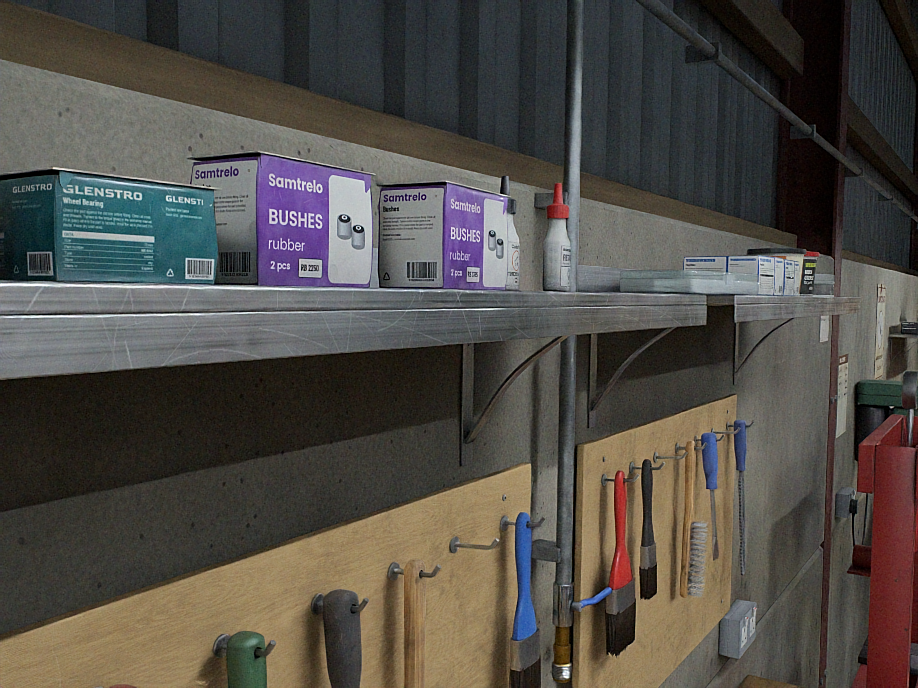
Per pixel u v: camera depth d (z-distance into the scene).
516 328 0.621
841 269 3.200
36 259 0.381
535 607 1.213
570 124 1.135
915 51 6.155
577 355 1.295
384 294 0.490
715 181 2.601
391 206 0.661
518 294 0.622
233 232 0.526
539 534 1.214
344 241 0.582
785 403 2.501
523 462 1.108
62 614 0.572
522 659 1.019
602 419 1.385
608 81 1.915
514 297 0.617
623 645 1.291
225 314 0.392
